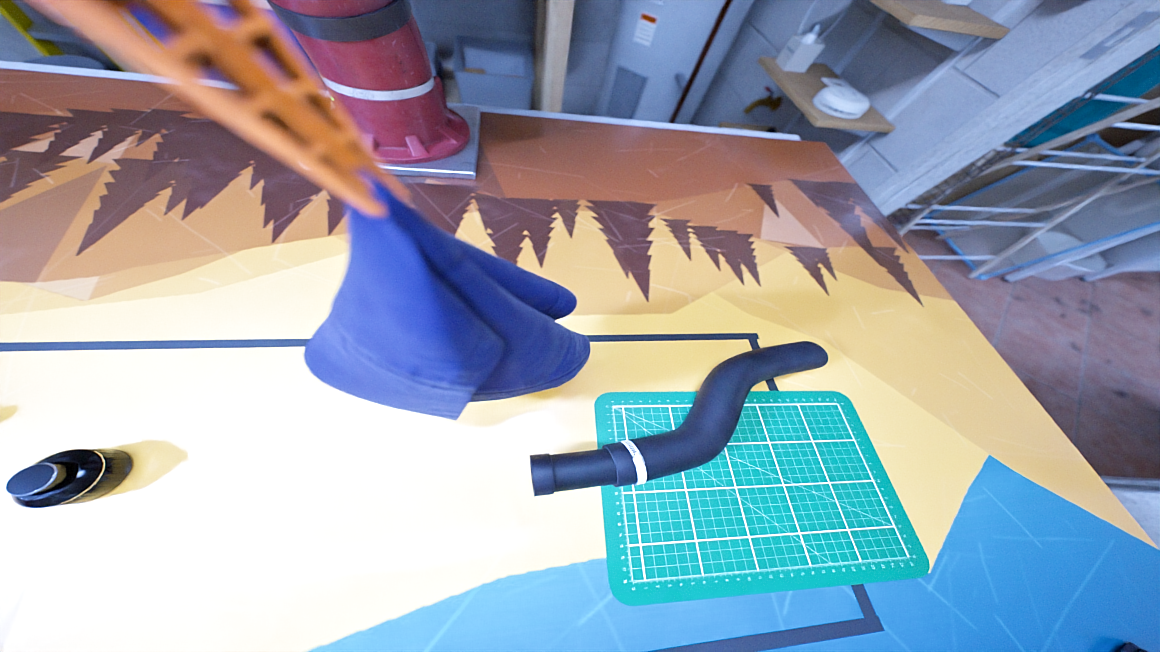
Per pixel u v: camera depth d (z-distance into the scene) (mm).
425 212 448
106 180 407
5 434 265
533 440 315
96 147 432
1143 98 1230
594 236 467
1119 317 1609
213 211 404
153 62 62
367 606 241
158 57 59
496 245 435
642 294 424
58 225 367
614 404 341
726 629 261
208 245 379
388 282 114
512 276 180
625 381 359
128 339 315
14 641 211
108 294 334
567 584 263
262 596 237
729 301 437
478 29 1448
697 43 1168
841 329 438
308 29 341
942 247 1717
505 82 1276
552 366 220
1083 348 1465
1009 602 297
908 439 367
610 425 330
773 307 442
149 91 503
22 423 270
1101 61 587
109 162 422
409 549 261
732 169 601
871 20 905
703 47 1089
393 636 235
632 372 366
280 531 257
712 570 278
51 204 379
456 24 1424
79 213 378
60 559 233
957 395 407
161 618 225
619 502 295
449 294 121
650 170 566
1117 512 355
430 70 430
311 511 265
